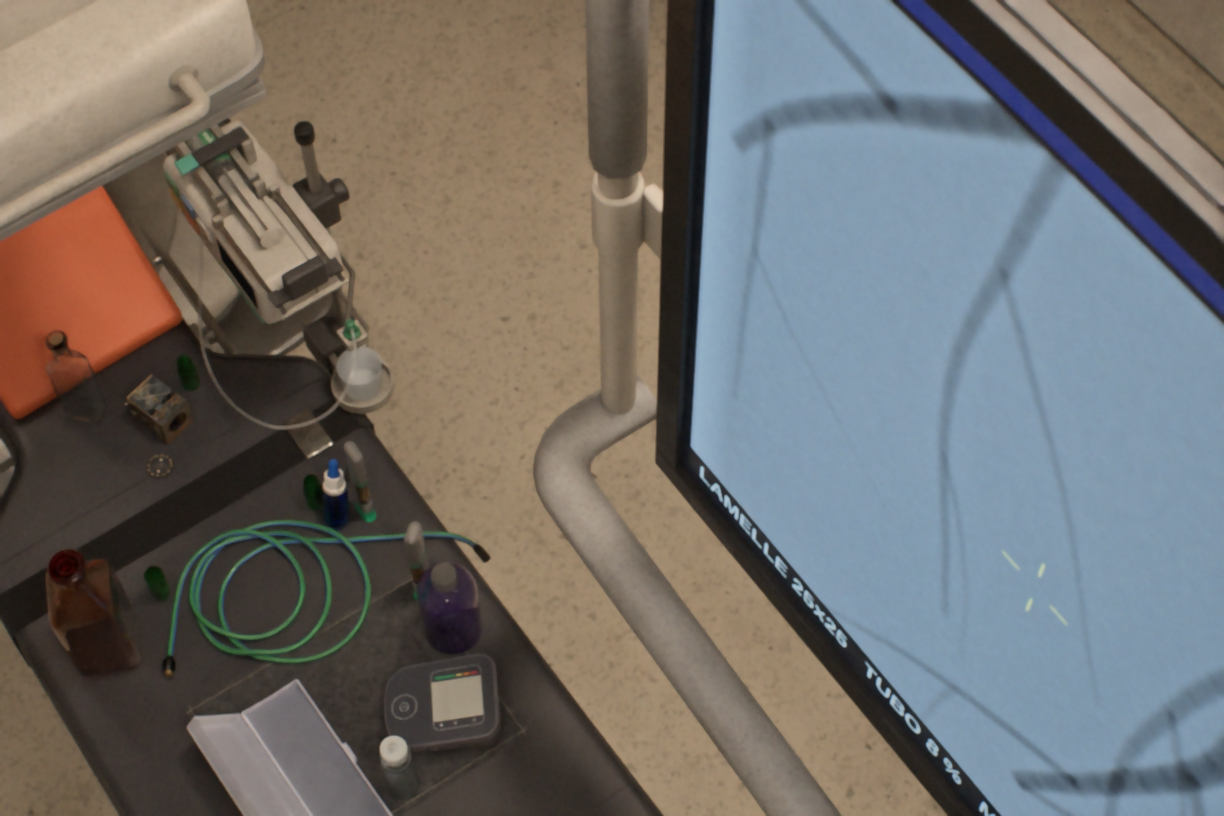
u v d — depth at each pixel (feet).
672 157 4.289
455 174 11.654
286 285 6.716
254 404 7.437
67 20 5.196
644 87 4.663
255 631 6.951
